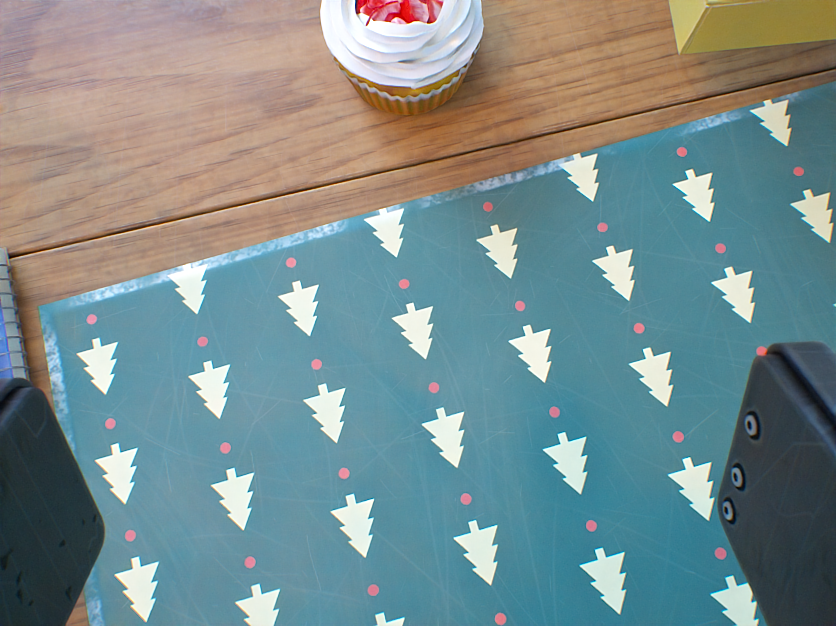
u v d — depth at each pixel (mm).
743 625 259
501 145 308
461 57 278
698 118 304
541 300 289
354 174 305
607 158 301
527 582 265
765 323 283
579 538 268
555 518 270
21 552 81
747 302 285
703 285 287
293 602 267
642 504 270
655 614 261
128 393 287
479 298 290
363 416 281
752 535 87
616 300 288
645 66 311
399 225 298
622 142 303
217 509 276
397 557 269
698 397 278
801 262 288
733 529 93
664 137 303
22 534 81
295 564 270
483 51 315
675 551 265
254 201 306
